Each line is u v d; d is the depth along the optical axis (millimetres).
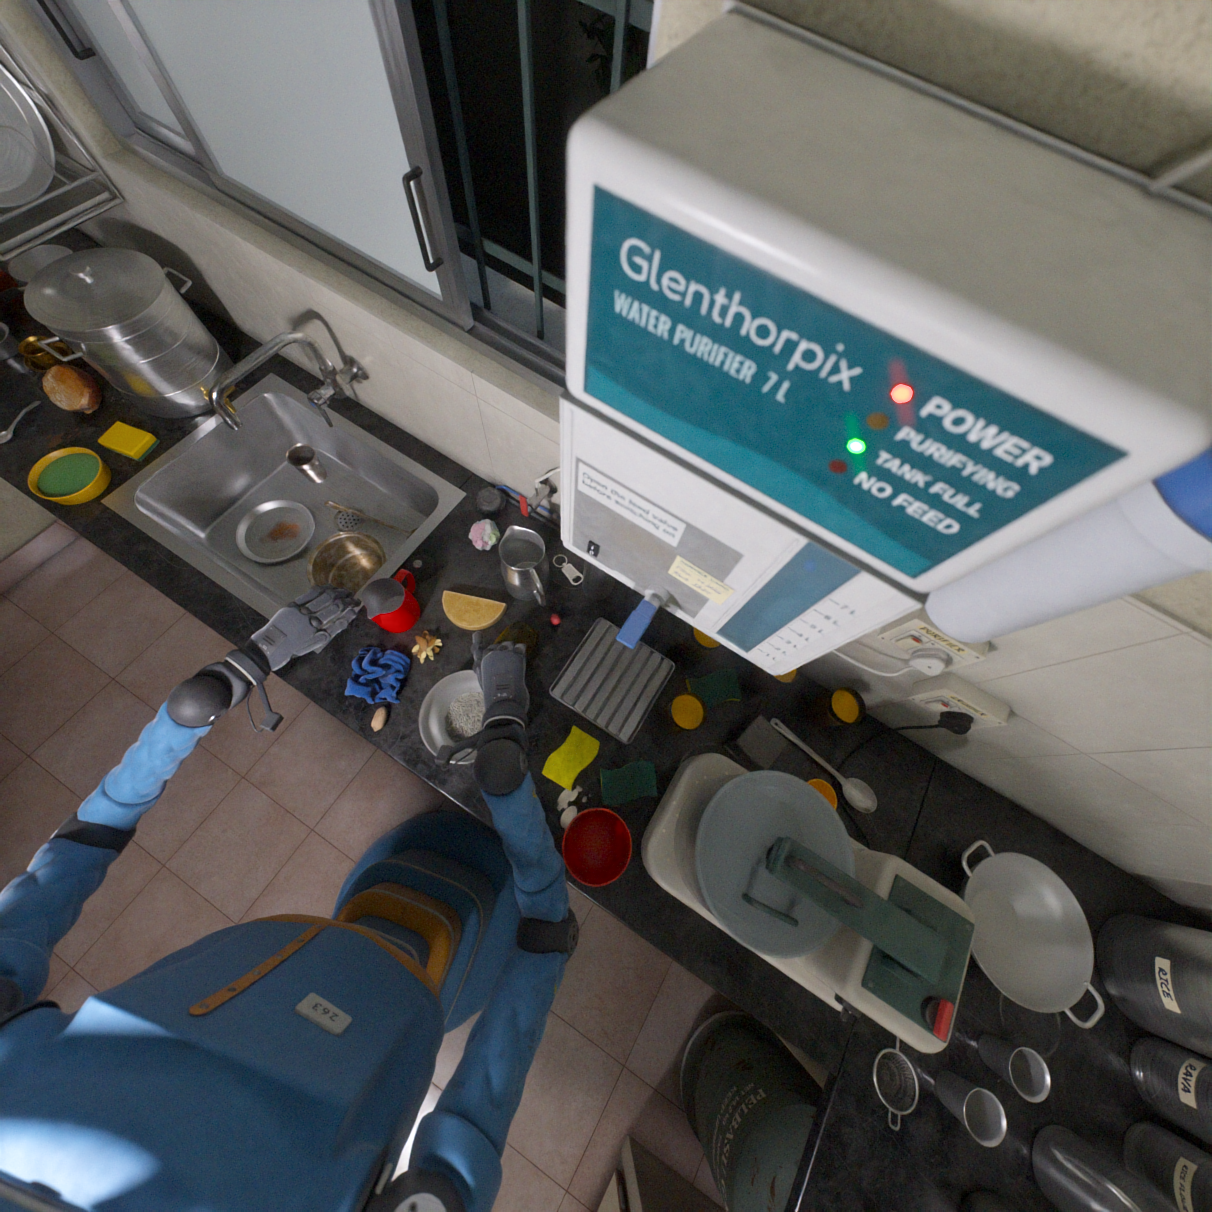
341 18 548
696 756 915
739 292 271
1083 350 223
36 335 1215
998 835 998
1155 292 247
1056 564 416
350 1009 636
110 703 1668
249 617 1007
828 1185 767
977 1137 754
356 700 967
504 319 872
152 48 737
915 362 250
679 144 253
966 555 331
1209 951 797
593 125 254
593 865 878
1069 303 236
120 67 868
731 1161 1043
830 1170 774
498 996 622
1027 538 298
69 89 888
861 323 250
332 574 1264
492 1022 597
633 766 948
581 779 955
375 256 844
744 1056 1264
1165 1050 847
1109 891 979
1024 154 287
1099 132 296
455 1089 541
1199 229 275
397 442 1206
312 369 1233
